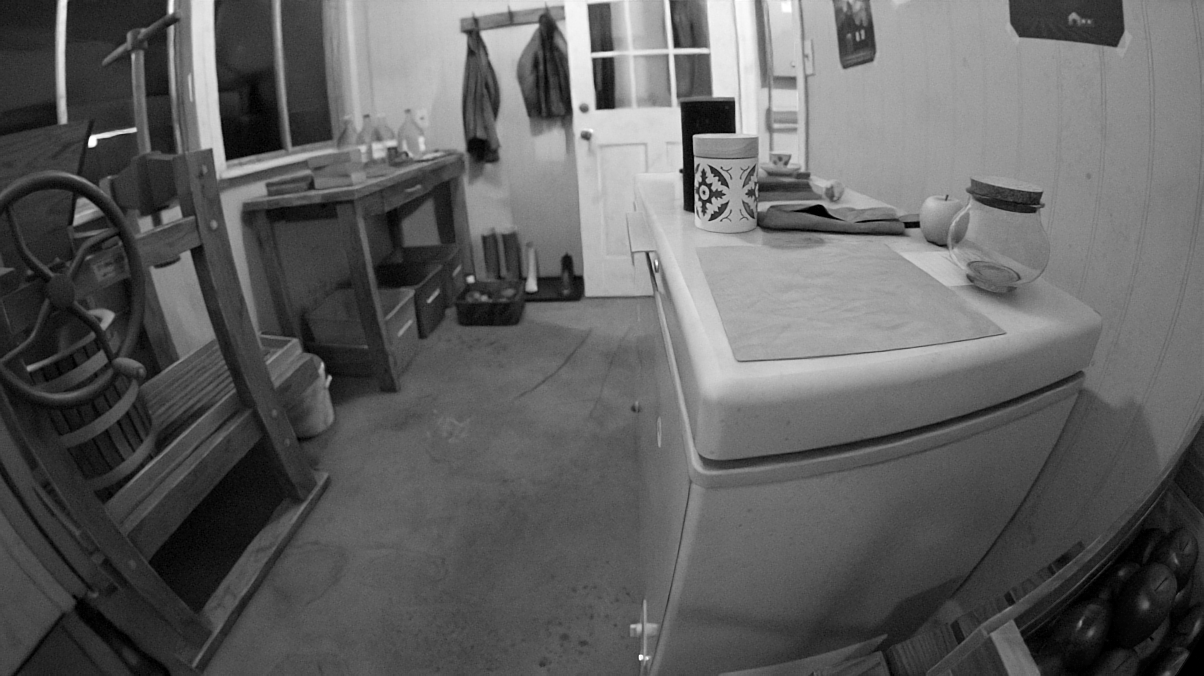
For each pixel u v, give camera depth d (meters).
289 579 0.806
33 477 0.437
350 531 1.006
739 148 0.579
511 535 1.018
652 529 0.615
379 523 1.047
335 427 1.479
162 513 0.581
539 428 1.466
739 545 0.315
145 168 0.815
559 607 0.791
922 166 0.693
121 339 0.931
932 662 0.170
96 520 0.397
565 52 2.269
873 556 0.311
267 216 1.575
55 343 0.596
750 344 0.321
